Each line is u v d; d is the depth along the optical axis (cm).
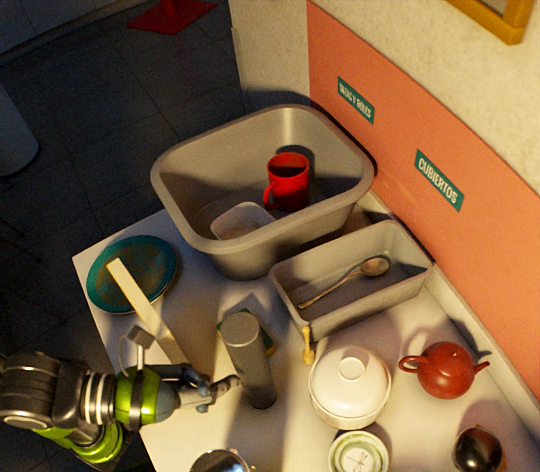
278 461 72.9
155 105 220.6
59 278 190.7
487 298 66.3
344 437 71.4
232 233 82.8
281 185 77.1
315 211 67.0
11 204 206.0
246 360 57.8
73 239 196.3
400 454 72.7
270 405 74.7
